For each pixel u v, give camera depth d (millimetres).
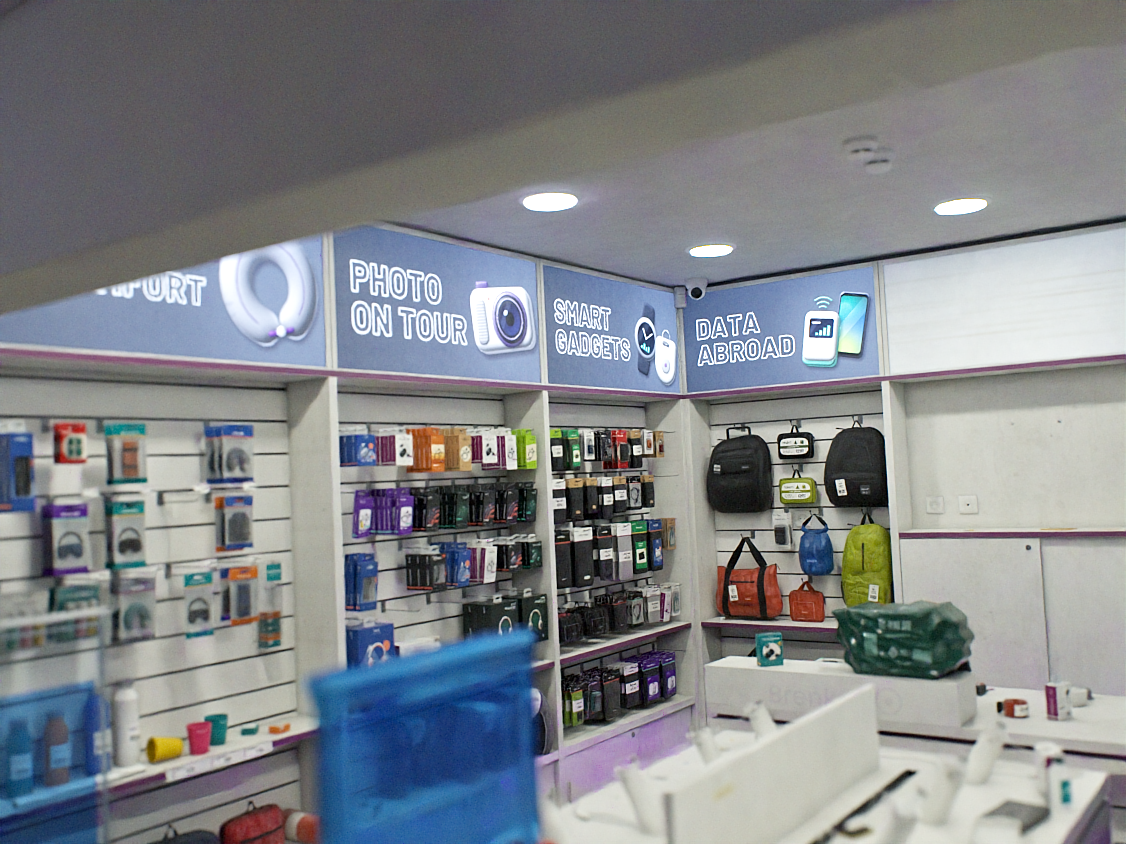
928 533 4974
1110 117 3172
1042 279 4708
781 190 3840
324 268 3738
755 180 3690
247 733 3509
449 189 1674
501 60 1403
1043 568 4705
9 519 3016
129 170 1898
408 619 4266
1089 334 4594
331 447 3708
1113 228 4540
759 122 1418
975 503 5056
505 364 4535
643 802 2434
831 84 1288
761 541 5704
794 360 5383
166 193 1832
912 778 2750
